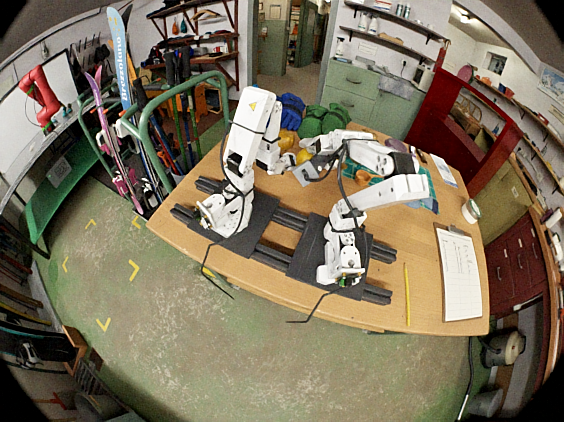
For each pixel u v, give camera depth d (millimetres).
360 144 212
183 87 428
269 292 337
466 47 1490
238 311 921
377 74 1310
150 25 1713
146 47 2090
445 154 1046
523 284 393
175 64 391
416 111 1393
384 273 368
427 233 440
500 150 591
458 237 427
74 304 649
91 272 860
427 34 980
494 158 651
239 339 819
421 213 485
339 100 1679
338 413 521
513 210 754
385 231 439
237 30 1692
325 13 4431
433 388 492
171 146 957
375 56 1464
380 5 918
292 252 394
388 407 491
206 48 1884
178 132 588
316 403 580
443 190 566
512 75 678
